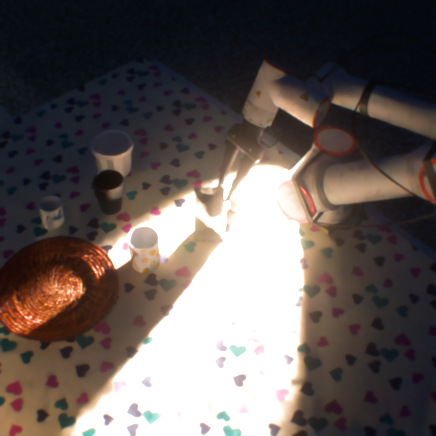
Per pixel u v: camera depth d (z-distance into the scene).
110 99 2.289
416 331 1.626
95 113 2.234
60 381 1.524
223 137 2.146
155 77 2.381
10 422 1.444
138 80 2.369
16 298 1.686
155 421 1.458
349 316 1.661
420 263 1.782
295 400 1.497
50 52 4.252
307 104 1.584
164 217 1.898
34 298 1.688
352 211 1.893
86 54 4.226
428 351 1.583
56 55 4.224
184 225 1.877
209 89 3.947
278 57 4.201
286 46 4.297
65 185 1.988
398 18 4.615
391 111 1.561
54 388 1.511
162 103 2.272
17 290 1.705
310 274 1.756
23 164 2.054
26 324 1.617
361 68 4.134
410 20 4.602
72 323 1.624
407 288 1.722
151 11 4.617
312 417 1.465
